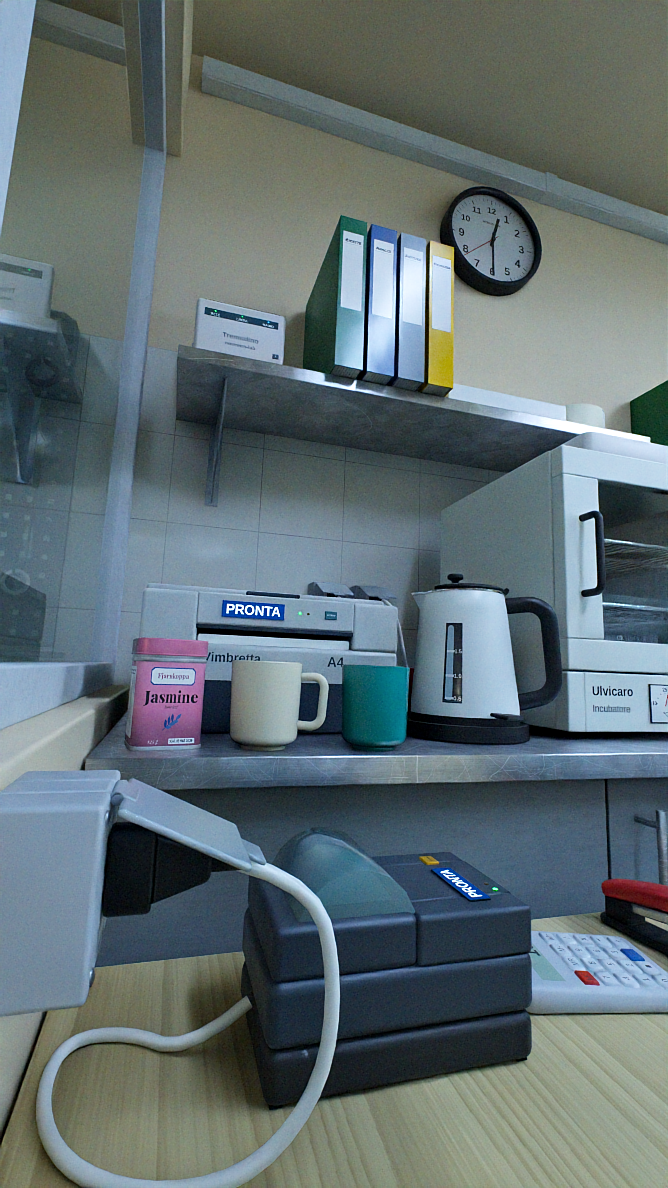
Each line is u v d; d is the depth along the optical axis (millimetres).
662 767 681
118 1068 345
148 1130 301
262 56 1328
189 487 1180
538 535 884
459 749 646
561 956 472
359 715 603
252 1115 313
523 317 1518
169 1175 275
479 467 1394
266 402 1093
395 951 349
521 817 658
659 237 1702
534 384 1496
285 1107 320
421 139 1446
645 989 432
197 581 1157
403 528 1317
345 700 621
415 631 1289
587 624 815
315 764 555
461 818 636
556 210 1612
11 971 213
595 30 1248
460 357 1437
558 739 788
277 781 541
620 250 1667
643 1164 292
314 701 733
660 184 1629
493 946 367
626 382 1598
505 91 1386
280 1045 320
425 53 1308
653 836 710
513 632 928
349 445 1288
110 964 512
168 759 515
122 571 1074
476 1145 299
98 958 510
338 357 995
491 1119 317
